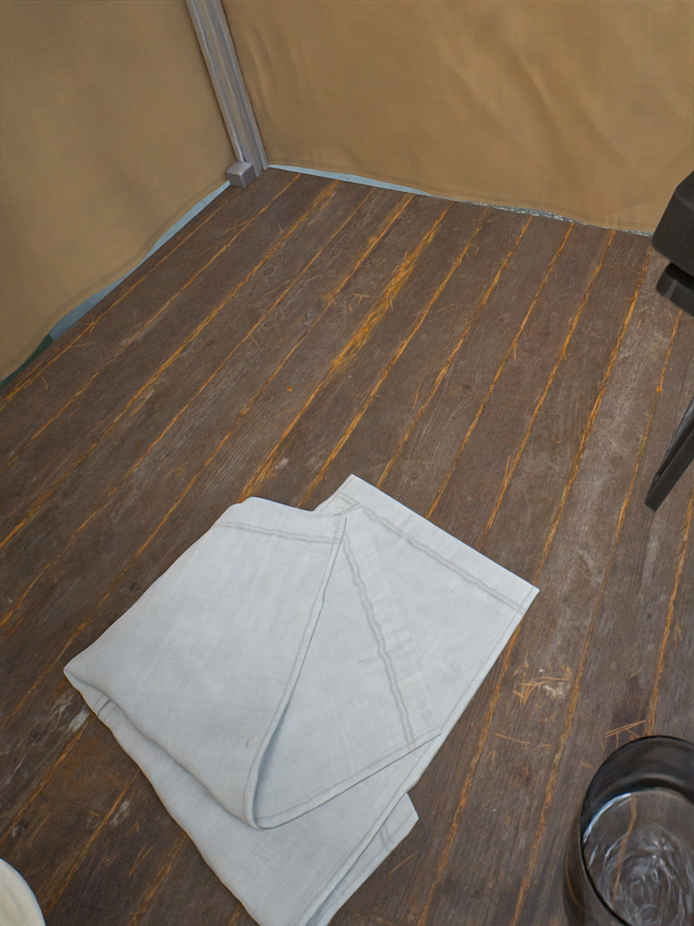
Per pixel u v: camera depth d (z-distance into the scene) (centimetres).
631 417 58.4
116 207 66.1
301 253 71.3
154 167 70.3
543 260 71.7
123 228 67.2
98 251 65.5
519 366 61.8
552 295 68.2
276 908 35.2
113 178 65.4
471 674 44.0
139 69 67.0
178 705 40.4
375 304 66.6
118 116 65.5
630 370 61.9
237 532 48.8
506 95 70.1
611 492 53.5
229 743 39.2
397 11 67.6
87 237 64.3
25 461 53.8
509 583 48.1
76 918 35.6
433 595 47.4
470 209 77.2
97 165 63.5
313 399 58.7
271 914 35.0
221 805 38.3
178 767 39.5
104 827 38.3
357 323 64.8
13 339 59.2
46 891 36.3
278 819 37.9
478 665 44.4
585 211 75.3
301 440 55.8
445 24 67.0
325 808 38.7
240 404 58.1
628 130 68.7
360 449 55.4
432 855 37.9
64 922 35.5
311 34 71.7
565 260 71.8
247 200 77.1
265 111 77.9
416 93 72.1
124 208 67.0
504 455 55.5
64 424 56.2
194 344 62.5
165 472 53.5
